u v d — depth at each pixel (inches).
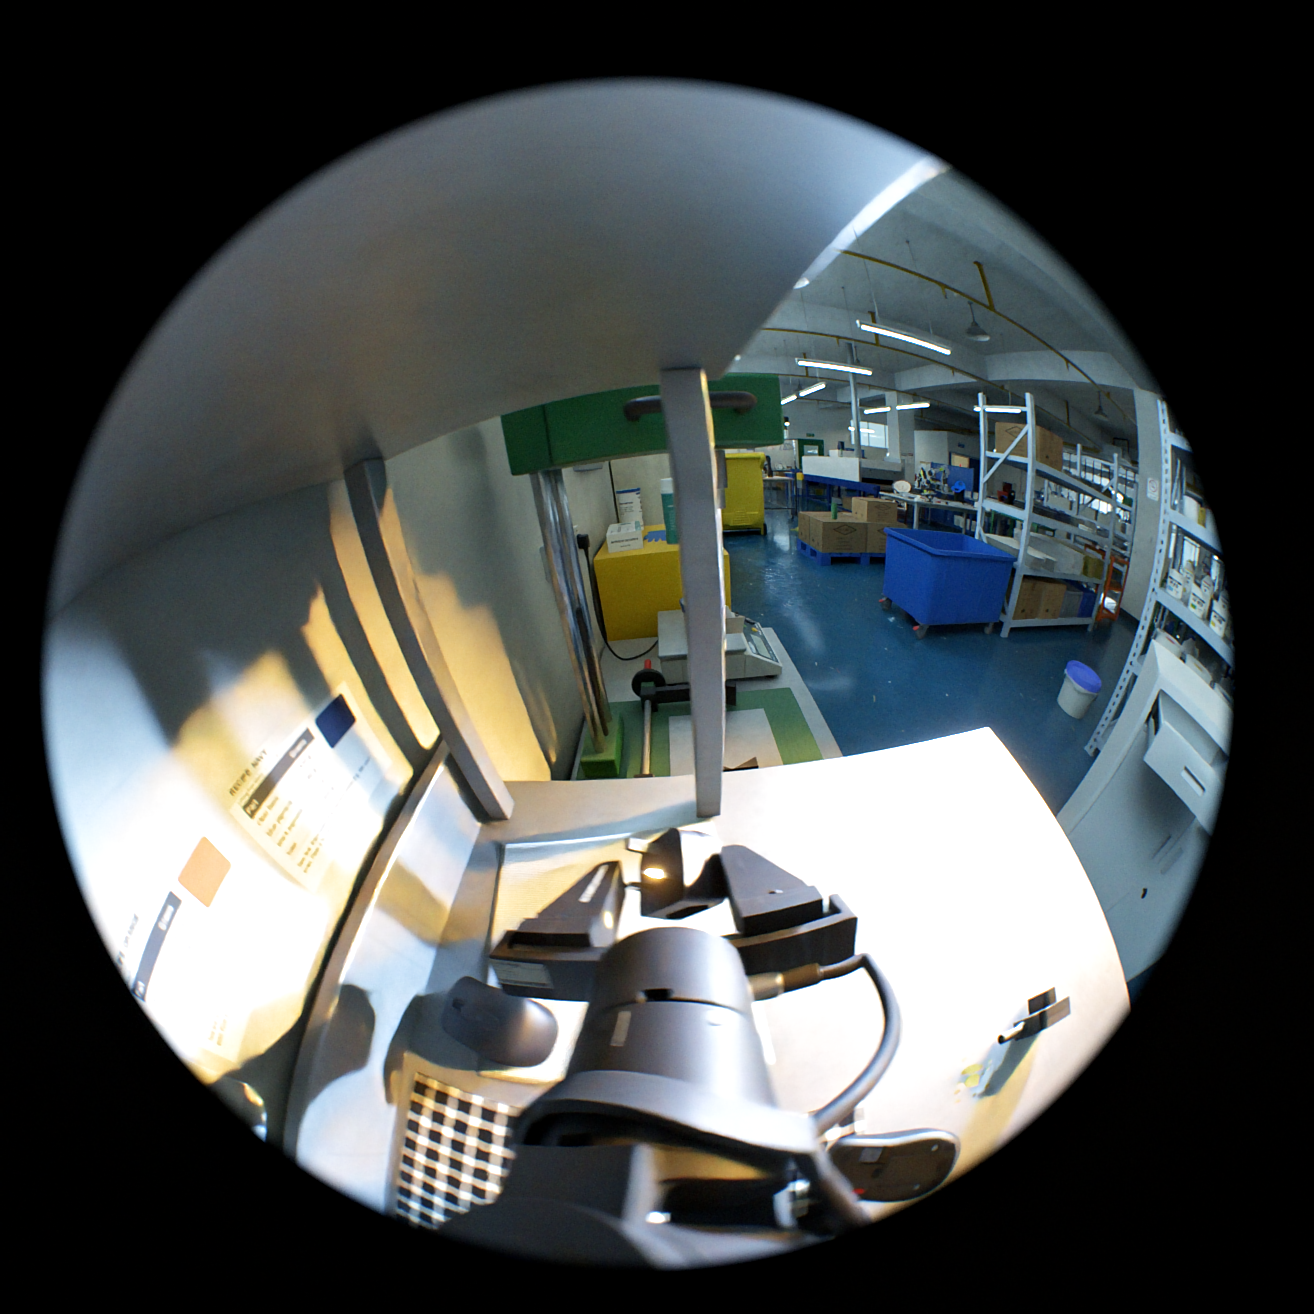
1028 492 53.16
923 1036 4.46
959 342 112.28
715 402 11.91
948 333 107.31
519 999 7.11
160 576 2.76
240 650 5.46
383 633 11.49
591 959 4.32
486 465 19.55
